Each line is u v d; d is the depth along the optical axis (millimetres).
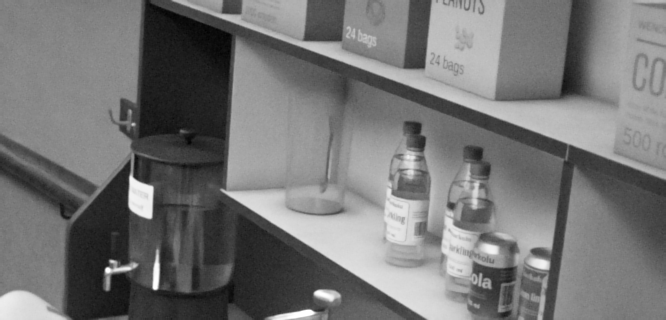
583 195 1542
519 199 2001
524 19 1738
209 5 2436
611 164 1459
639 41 1443
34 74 4214
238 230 2877
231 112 2333
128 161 2700
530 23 1744
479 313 1796
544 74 1780
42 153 4180
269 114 2374
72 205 3646
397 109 2292
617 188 1569
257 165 2389
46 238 4193
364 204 2360
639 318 1650
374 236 2170
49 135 4105
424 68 1968
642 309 1649
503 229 2041
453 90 1804
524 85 1767
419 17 1939
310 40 2145
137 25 3393
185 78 2719
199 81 2738
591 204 1553
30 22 4225
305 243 2104
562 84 1898
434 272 2008
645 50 1435
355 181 2431
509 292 1791
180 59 2702
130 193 2538
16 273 4530
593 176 1543
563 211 1544
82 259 2702
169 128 2729
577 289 1578
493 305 1787
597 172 1481
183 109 2735
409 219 1999
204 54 2727
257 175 2394
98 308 2750
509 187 2022
